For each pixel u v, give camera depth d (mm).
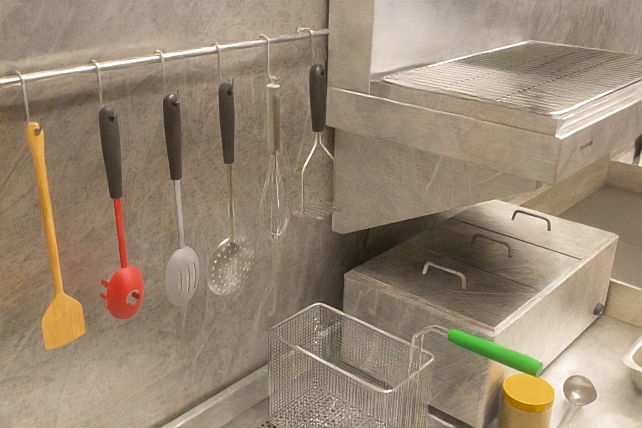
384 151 1302
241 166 1213
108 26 953
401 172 1290
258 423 1324
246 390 1344
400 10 1255
